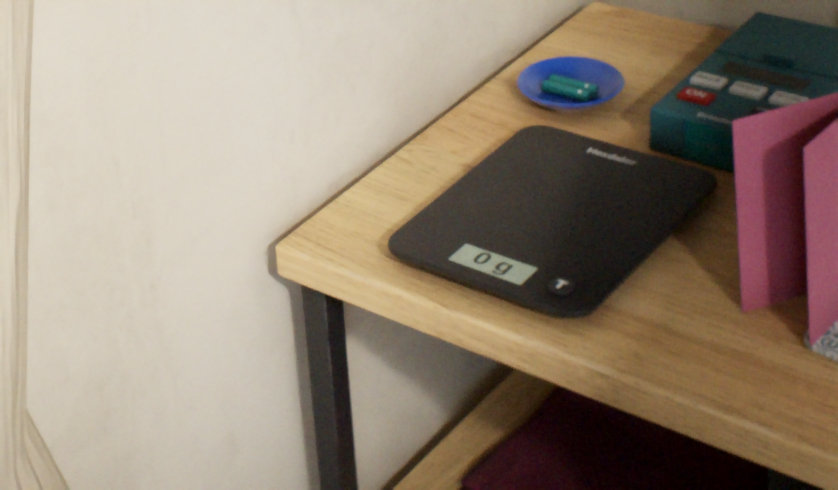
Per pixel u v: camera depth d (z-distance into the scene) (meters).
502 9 1.501
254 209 1.281
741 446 1.040
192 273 1.240
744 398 1.051
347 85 1.339
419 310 1.192
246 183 1.265
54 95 1.083
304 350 1.380
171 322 1.234
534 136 1.337
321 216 1.302
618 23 1.536
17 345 0.571
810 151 1.030
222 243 1.260
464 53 1.468
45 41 1.065
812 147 1.031
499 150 1.324
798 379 1.061
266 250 1.306
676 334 1.117
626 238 1.193
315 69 1.300
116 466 1.223
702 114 1.293
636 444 1.490
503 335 1.144
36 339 1.124
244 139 1.251
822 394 1.045
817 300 1.075
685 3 1.566
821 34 1.386
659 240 1.187
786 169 1.094
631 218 1.215
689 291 1.158
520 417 1.555
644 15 1.544
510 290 1.154
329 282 1.247
